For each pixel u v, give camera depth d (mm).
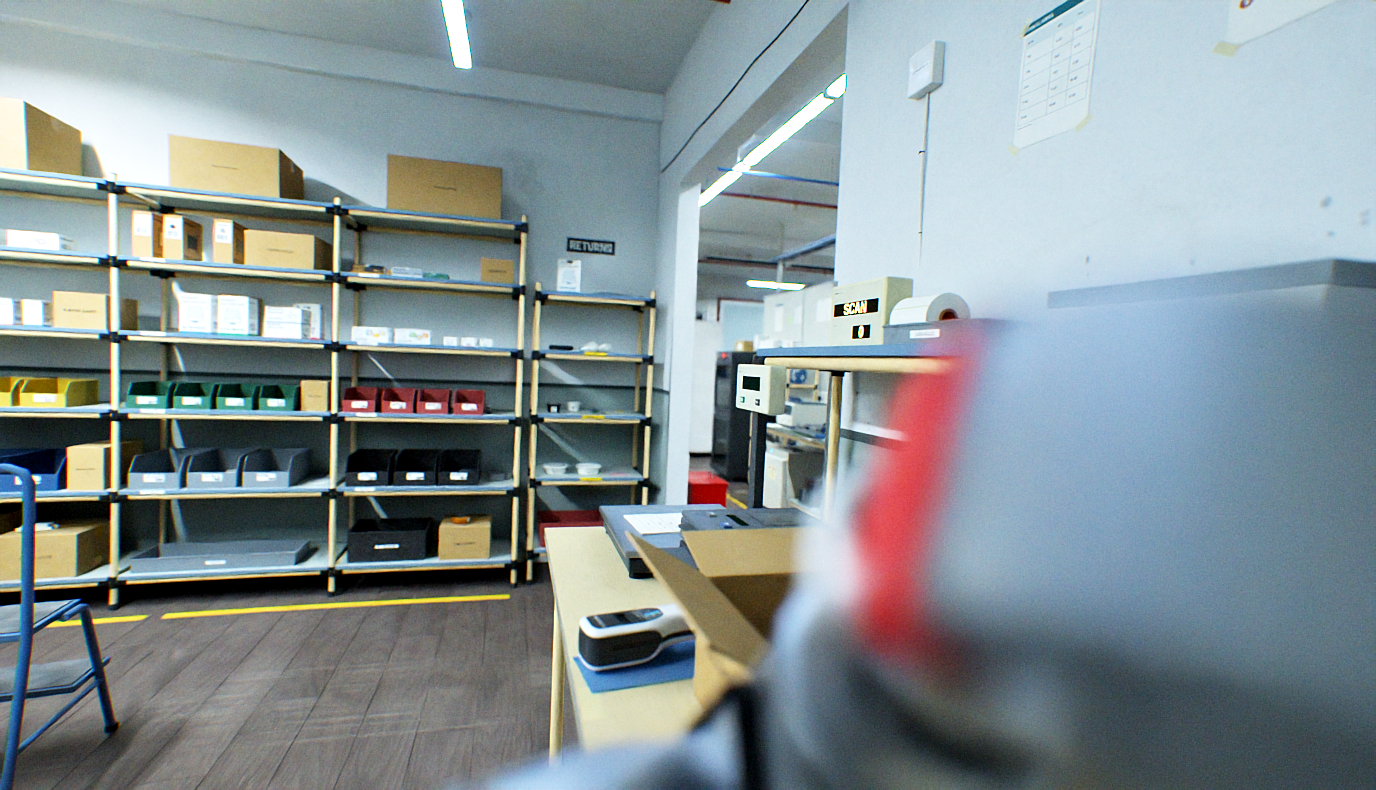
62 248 2908
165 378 3323
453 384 3725
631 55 3387
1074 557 56
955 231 1260
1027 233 1082
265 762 1934
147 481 2994
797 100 3861
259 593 3231
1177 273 63
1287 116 732
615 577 1160
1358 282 57
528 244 3783
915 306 1065
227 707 2217
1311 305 56
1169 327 60
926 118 1351
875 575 85
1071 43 1008
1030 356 69
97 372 3284
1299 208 717
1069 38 1012
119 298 2926
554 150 3787
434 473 3319
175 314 3351
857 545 118
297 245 3095
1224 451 54
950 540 68
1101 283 67
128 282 3292
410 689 2368
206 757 1953
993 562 62
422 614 3049
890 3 1507
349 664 2538
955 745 134
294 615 2981
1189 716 50
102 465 2947
